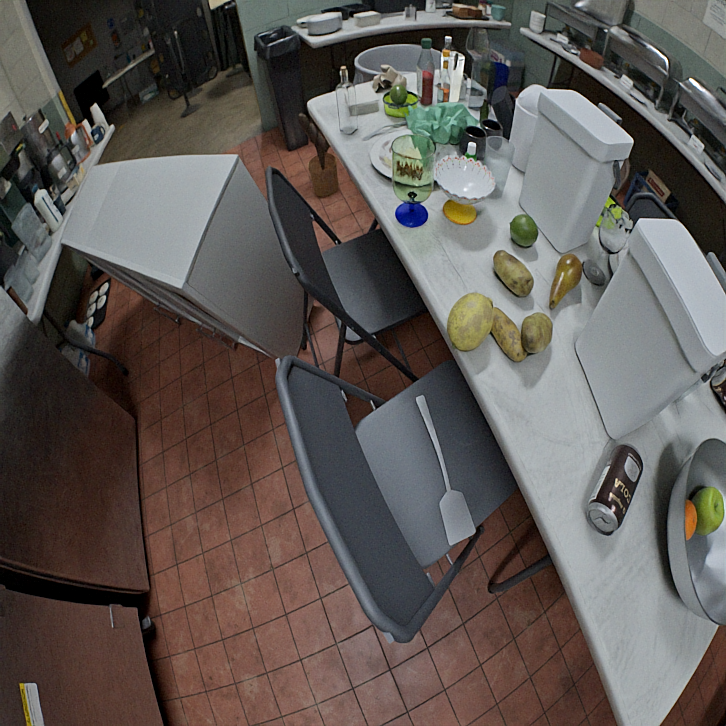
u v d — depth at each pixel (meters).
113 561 0.824
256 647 0.943
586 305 0.591
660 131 1.193
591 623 0.351
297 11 1.850
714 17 0.689
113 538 0.872
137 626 0.810
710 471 0.373
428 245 0.672
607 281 0.620
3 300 0.532
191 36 3.113
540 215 0.666
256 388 1.393
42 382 0.696
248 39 1.843
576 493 0.438
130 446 1.192
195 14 2.927
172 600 0.998
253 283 0.992
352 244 1.115
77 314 1.741
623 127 1.917
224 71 3.812
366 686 0.887
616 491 0.371
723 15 0.615
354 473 0.571
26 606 0.380
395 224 0.705
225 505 1.174
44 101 1.122
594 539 0.403
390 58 1.556
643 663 0.300
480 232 0.686
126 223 0.808
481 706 0.825
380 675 0.902
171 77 3.330
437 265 0.645
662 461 0.437
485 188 0.657
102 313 1.698
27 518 0.490
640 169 1.926
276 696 0.866
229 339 1.517
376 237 1.124
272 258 1.061
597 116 0.478
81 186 1.139
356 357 1.434
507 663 0.882
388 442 0.809
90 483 0.841
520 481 0.474
